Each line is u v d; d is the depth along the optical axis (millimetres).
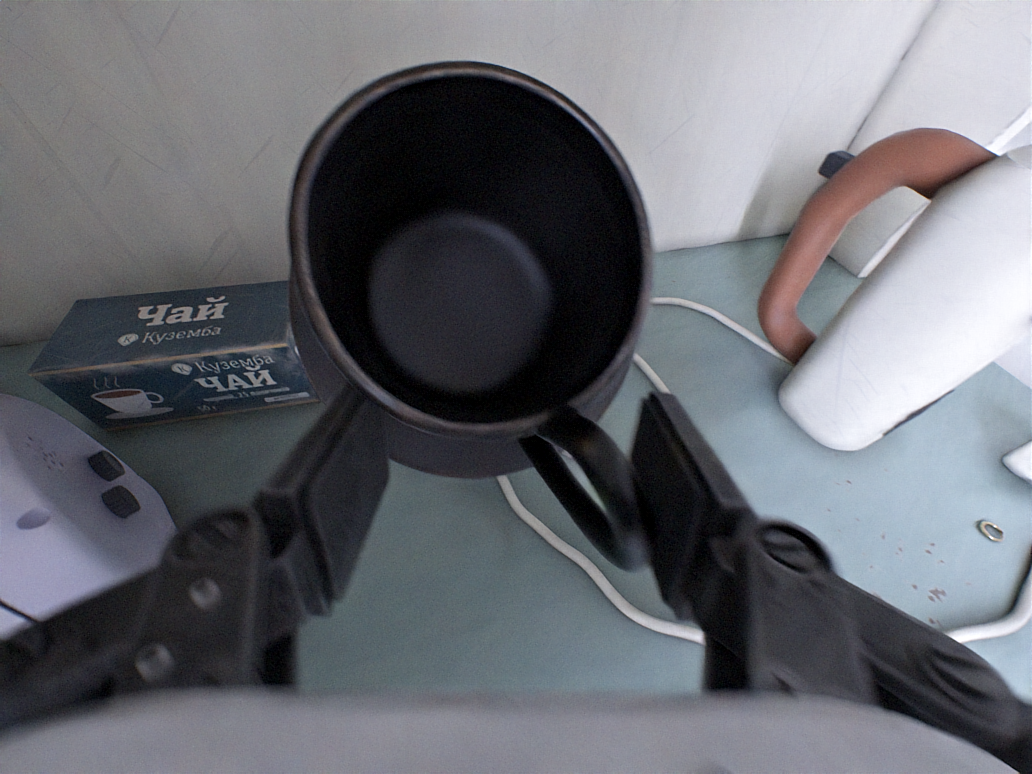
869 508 268
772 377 338
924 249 208
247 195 293
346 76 260
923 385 232
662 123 342
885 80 372
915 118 361
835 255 451
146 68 232
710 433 300
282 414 294
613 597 222
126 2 212
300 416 294
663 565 84
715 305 395
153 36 223
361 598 222
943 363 219
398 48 257
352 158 103
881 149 231
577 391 107
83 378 242
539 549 242
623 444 291
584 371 121
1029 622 229
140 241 296
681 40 300
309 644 208
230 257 322
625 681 204
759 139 380
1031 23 289
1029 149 192
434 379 168
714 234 453
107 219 280
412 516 252
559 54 284
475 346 172
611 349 112
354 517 86
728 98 343
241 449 275
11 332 317
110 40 220
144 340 250
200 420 288
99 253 294
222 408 286
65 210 269
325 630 212
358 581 227
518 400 148
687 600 77
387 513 252
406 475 269
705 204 419
